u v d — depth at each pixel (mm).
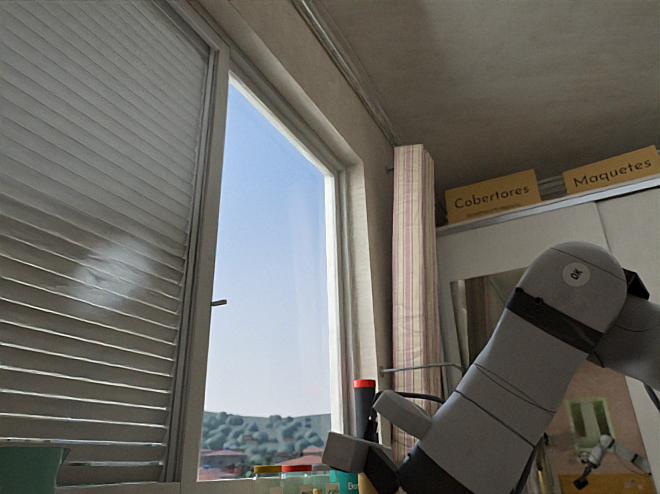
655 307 380
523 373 353
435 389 1643
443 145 2482
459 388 382
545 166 2683
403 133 2357
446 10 1746
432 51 1917
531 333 358
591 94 2166
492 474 340
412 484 354
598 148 2542
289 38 1531
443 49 1909
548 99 2188
